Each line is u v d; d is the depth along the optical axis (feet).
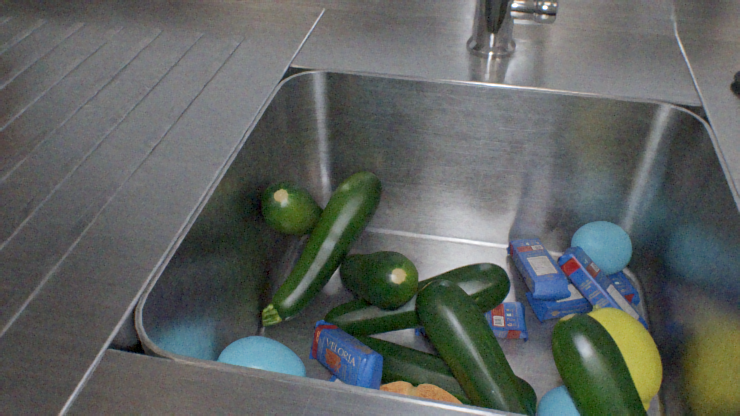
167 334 1.466
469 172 2.267
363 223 2.227
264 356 1.738
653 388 1.780
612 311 1.872
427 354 1.893
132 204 1.576
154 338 1.393
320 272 2.149
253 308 2.062
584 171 2.166
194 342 1.625
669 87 2.023
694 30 2.292
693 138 1.917
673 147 2.000
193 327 1.607
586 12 2.331
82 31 2.374
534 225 2.360
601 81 2.054
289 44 2.275
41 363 1.205
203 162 1.714
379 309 1.989
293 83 2.108
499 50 2.166
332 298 2.250
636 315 2.056
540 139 2.122
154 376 1.182
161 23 2.424
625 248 2.150
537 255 2.243
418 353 1.891
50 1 2.606
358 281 1.823
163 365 1.201
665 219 2.112
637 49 2.235
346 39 2.305
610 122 2.030
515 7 2.089
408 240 2.483
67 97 1.990
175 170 1.686
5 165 1.695
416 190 2.368
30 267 1.406
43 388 1.162
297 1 2.536
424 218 2.448
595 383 1.533
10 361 1.209
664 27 2.307
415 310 1.967
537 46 2.254
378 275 1.713
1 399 1.144
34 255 1.436
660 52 2.216
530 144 2.142
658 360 1.809
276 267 2.260
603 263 2.140
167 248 1.454
